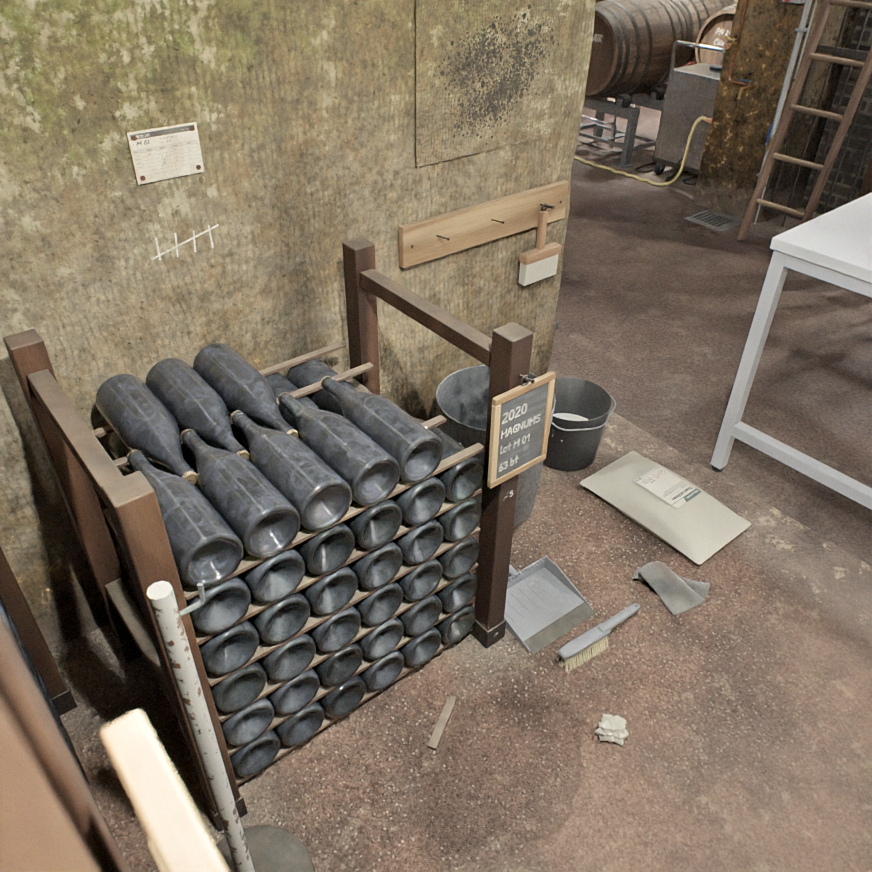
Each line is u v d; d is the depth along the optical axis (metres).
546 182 2.354
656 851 1.605
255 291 1.878
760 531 2.400
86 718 1.836
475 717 1.854
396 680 1.935
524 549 2.319
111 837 0.286
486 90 2.024
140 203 1.597
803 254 2.200
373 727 1.828
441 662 1.981
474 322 2.458
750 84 4.418
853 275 2.113
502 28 1.960
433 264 2.221
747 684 1.941
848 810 1.681
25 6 1.311
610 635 2.061
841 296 3.959
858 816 1.670
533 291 2.576
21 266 1.508
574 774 1.740
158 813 0.190
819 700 1.906
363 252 1.819
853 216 2.403
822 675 1.966
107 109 1.470
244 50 1.580
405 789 1.705
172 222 1.660
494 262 2.383
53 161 1.454
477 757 1.769
